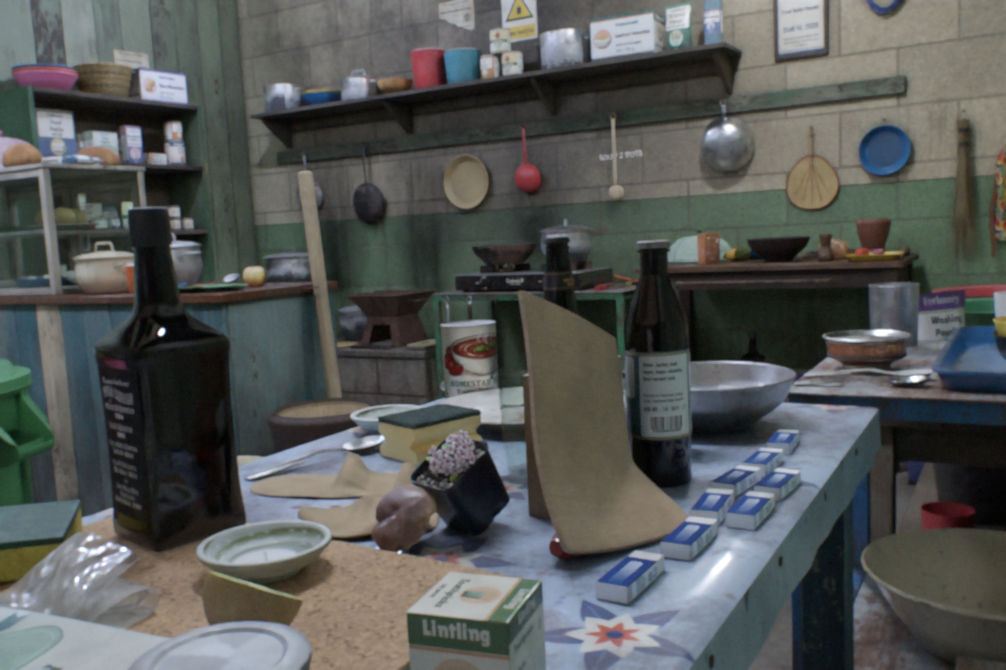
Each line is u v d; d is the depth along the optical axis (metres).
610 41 4.152
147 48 5.036
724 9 4.112
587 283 4.135
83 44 4.696
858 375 1.368
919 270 3.835
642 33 4.079
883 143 3.846
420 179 5.067
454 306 5.056
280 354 3.014
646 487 0.756
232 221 5.589
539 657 0.430
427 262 5.106
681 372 0.828
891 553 1.578
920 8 3.714
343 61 5.237
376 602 0.598
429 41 4.926
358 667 0.508
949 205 3.748
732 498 0.776
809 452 0.935
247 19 5.569
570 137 4.574
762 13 4.031
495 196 4.837
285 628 0.375
